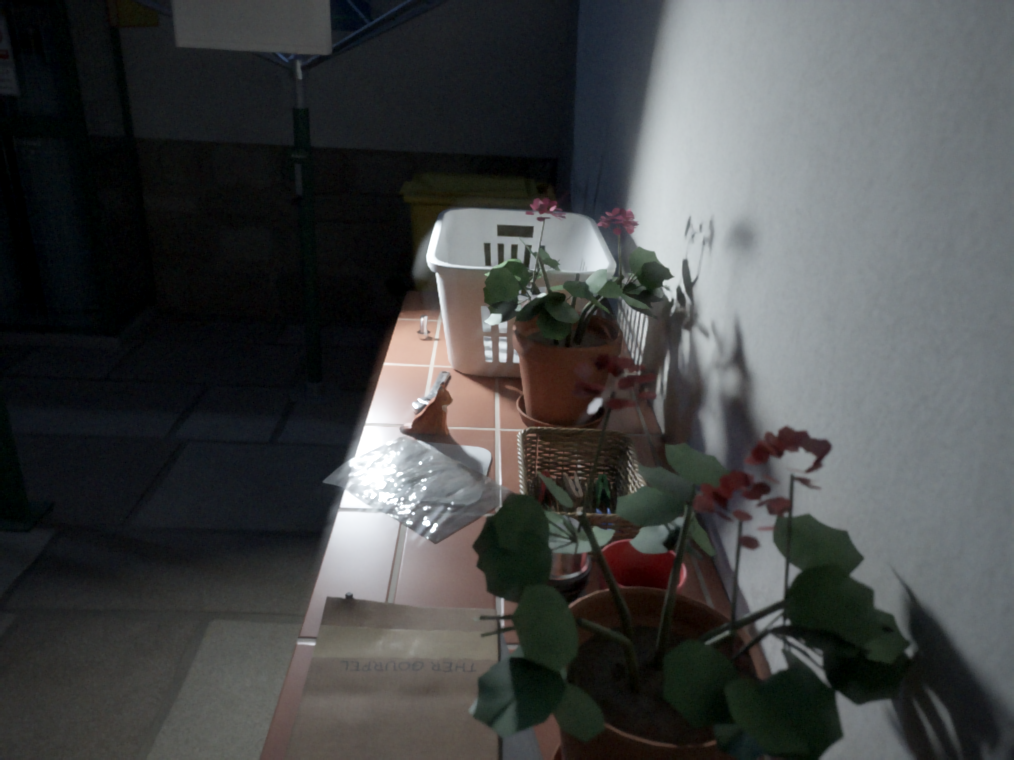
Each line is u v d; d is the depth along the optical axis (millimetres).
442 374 1681
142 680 1998
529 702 608
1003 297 542
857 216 757
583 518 708
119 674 2013
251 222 4130
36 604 2229
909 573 644
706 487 606
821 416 817
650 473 790
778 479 926
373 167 4008
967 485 573
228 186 4043
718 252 1198
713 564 1148
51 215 3650
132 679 2000
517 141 3956
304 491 2799
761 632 612
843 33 805
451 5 3705
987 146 567
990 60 568
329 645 956
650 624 799
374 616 999
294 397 3441
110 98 3679
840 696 754
